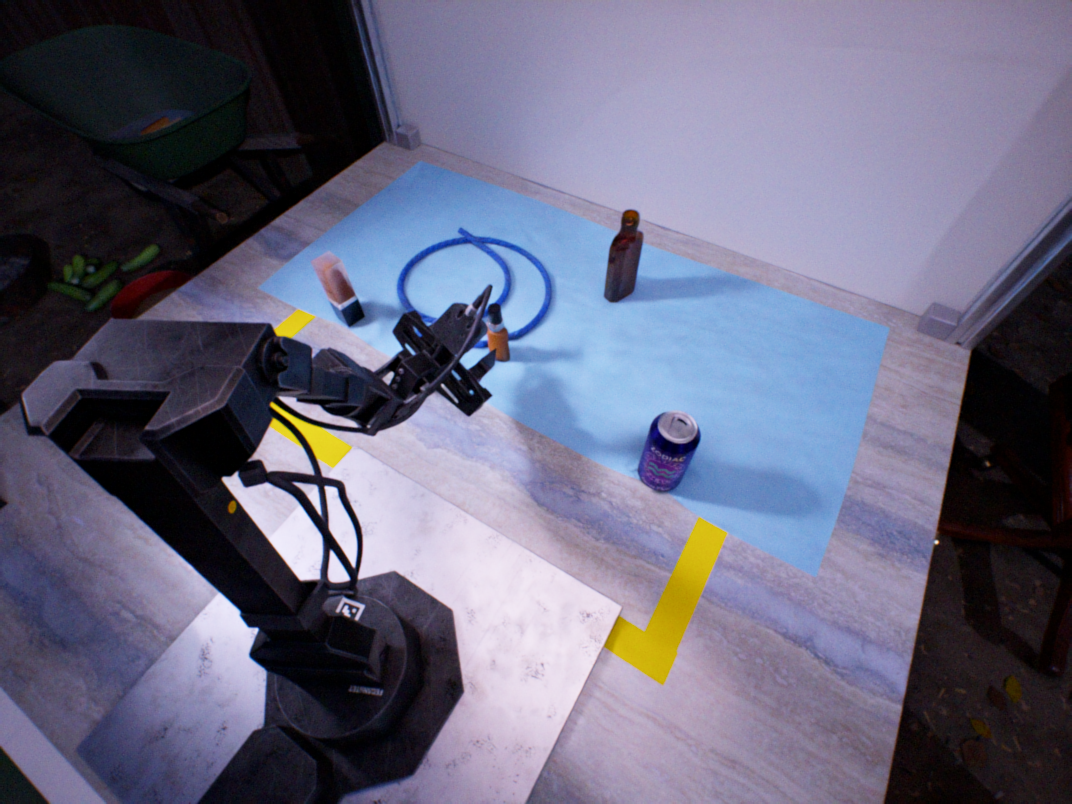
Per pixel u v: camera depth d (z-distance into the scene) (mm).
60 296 2115
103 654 593
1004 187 683
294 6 1669
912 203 753
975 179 694
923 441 732
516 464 721
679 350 831
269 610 367
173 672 573
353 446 741
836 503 681
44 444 751
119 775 522
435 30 961
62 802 520
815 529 662
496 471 716
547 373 809
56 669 585
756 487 696
